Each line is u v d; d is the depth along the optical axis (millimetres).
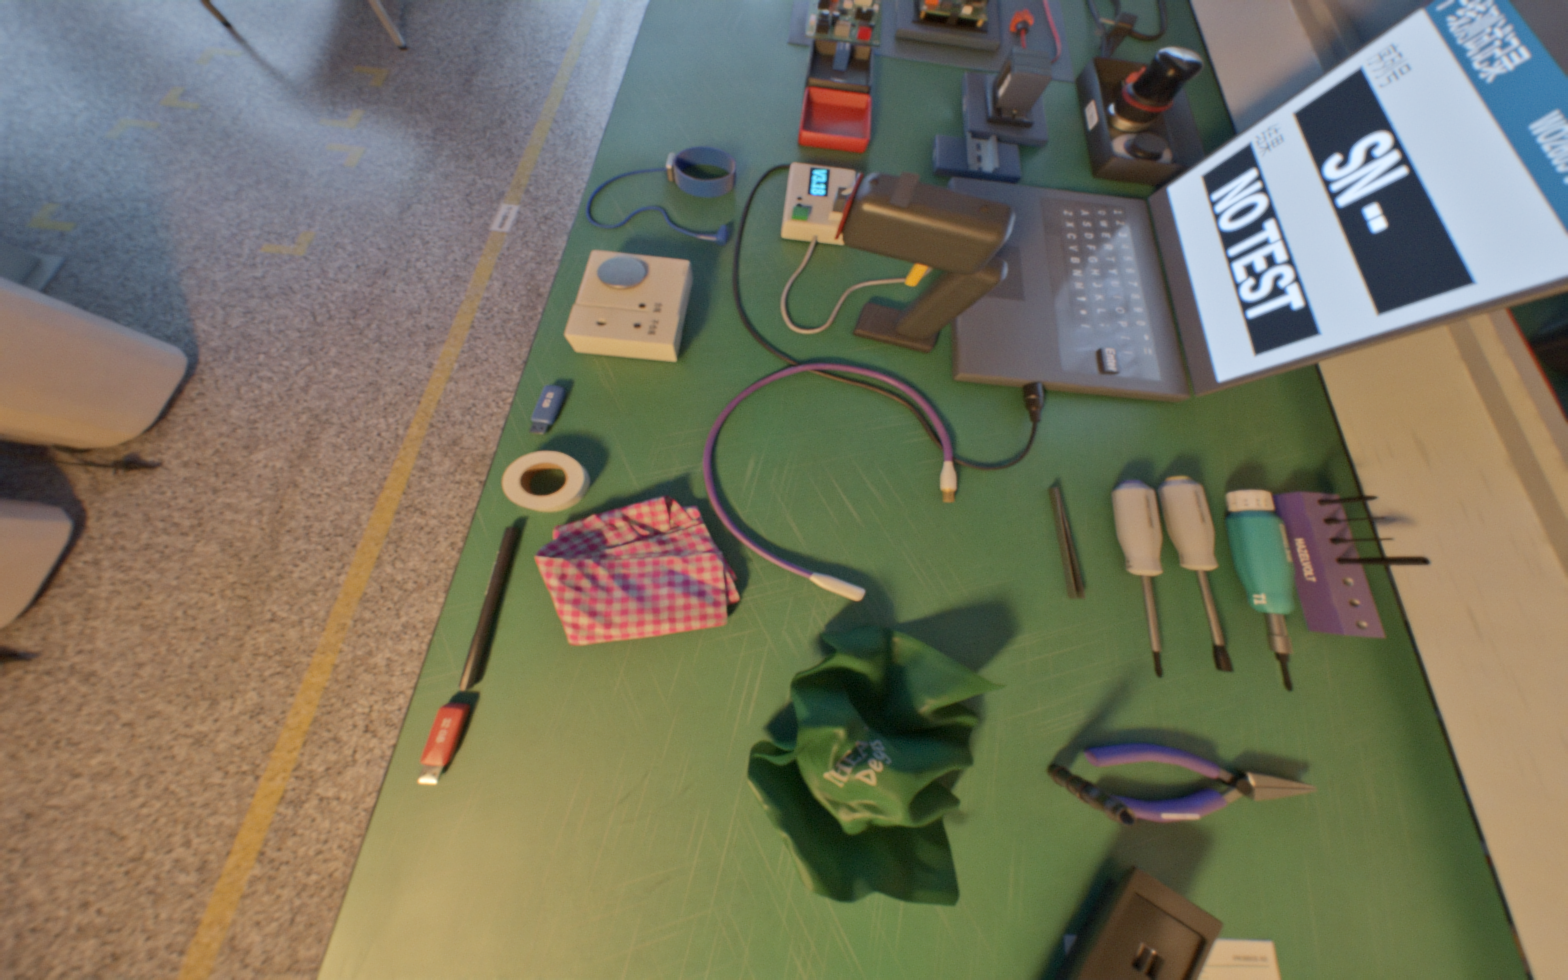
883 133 528
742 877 286
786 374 403
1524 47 277
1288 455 427
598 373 395
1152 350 432
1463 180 289
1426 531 357
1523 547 313
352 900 267
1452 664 335
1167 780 325
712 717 315
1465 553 337
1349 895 311
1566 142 257
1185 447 420
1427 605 351
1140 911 274
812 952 277
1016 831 307
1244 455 423
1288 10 513
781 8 592
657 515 344
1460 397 350
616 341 372
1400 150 319
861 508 374
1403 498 372
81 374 958
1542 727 296
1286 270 368
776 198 480
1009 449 404
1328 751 341
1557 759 289
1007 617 354
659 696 316
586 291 382
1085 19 643
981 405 417
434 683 307
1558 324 545
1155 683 347
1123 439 417
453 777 291
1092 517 389
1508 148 275
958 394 419
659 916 277
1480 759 318
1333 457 430
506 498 353
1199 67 497
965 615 352
